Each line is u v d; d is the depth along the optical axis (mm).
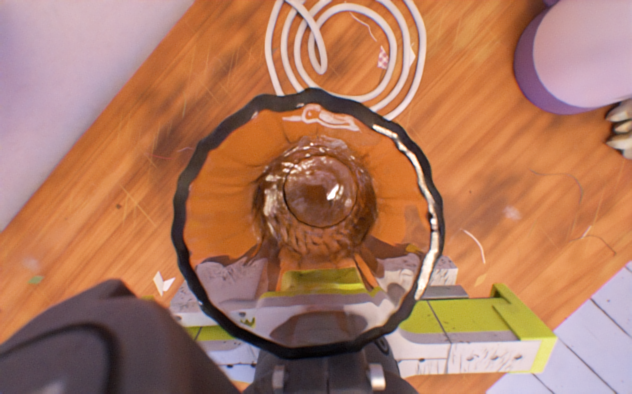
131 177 273
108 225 278
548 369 1099
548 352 107
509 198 259
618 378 1090
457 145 258
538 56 223
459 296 127
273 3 256
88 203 277
